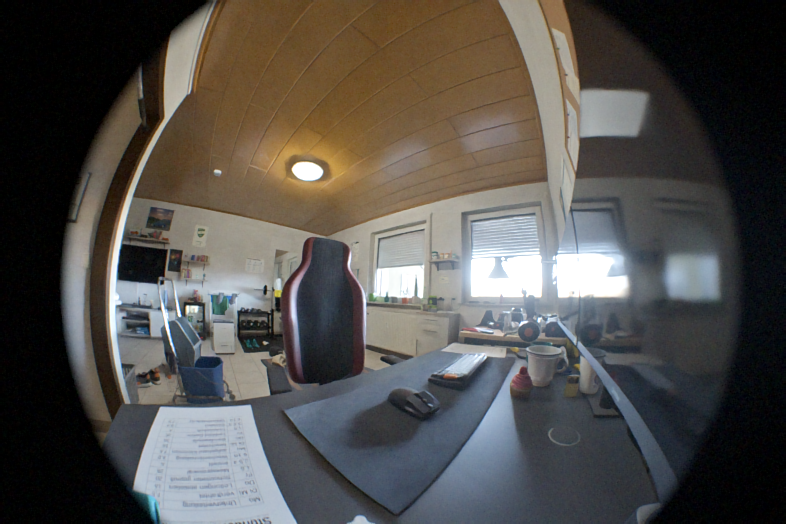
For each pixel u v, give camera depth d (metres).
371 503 0.139
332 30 0.490
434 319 2.425
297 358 0.847
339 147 1.743
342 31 0.513
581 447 0.170
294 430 0.258
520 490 0.136
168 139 0.746
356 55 0.720
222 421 0.206
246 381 1.562
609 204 0.129
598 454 0.136
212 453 0.130
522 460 0.192
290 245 4.185
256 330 3.514
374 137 1.622
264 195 2.574
